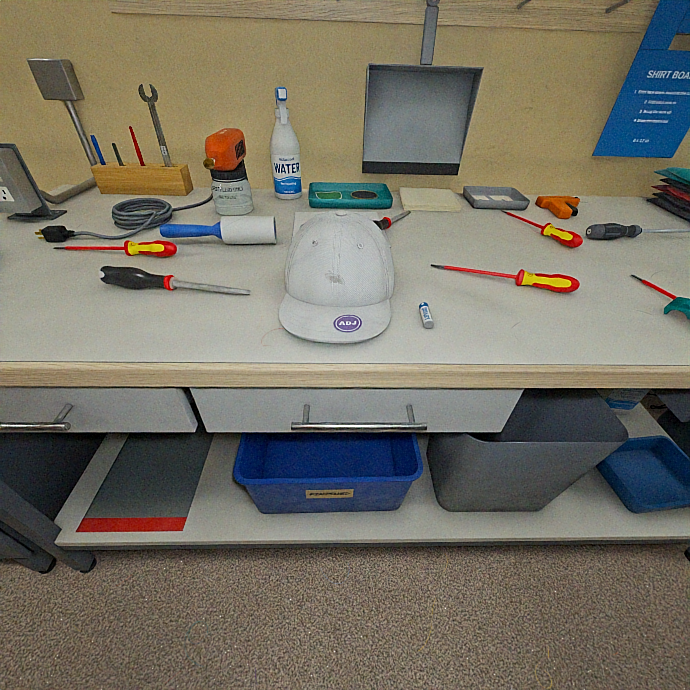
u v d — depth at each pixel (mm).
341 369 429
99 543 885
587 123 938
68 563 960
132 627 921
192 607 957
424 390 509
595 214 899
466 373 437
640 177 1031
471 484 835
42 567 983
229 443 1113
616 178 1032
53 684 834
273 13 770
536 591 1008
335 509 935
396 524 933
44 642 893
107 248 645
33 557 953
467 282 604
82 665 861
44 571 1006
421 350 459
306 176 1011
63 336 462
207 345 455
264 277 598
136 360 430
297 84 870
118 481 1005
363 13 773
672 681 868
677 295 589
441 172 946
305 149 965
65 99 847
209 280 586
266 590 992
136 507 950
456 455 788
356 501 901
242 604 966
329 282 481
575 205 921
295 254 502
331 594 989
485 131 945
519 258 684
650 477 1058
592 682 863
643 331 506
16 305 514
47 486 986
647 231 767
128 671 855
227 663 871
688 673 880
